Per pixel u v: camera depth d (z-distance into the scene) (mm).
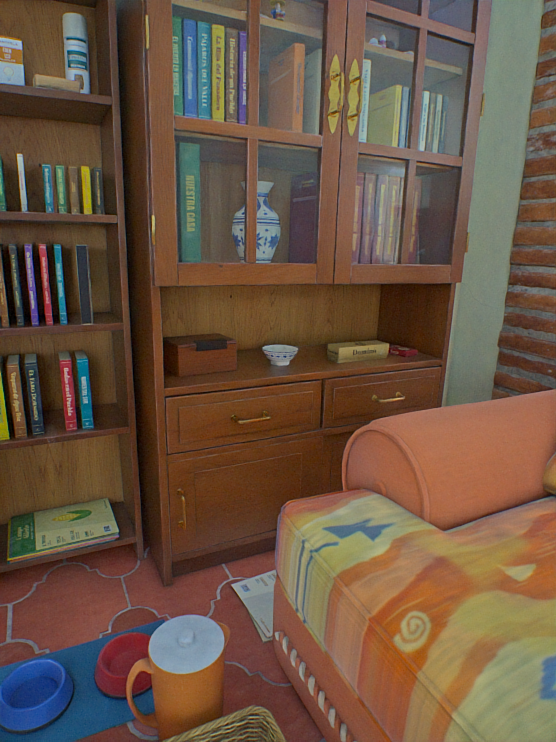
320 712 820
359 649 624
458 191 1370
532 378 1722
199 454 1238
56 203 1269
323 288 1672
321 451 1416
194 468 1244
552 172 1569
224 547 1347
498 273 1824
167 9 929
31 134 1203
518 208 1703
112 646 1045
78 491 1492
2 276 1089
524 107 1653
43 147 1222
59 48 1182
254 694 984
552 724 449
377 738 667
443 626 568
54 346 1356
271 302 1597
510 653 527
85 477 1491
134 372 1381
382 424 898
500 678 498
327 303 1694
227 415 1237
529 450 907
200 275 1096
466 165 1355
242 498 1330
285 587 826
